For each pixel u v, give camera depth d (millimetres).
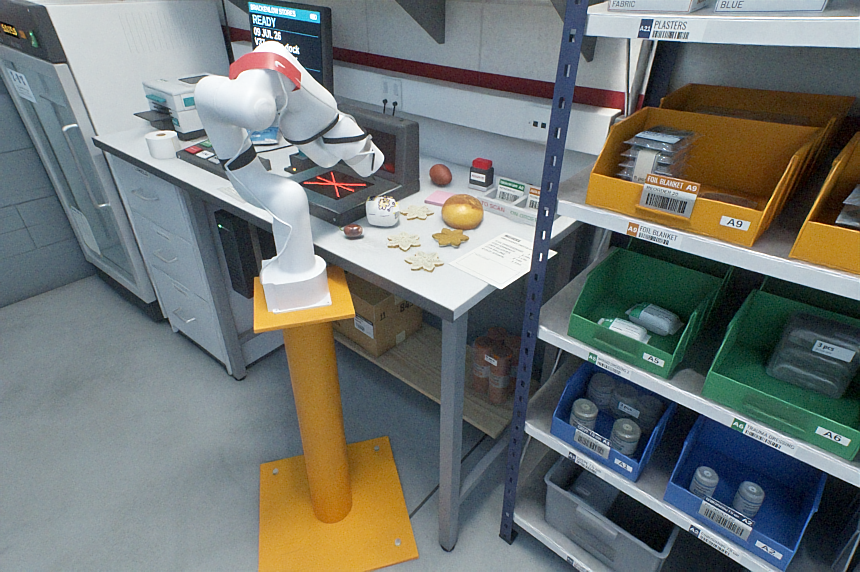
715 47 1151
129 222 2197
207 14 2132
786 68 1094
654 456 1233
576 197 990
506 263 1177
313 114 1057
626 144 1008
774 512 1124
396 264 1182
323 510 1598
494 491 1726
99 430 1978
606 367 1074
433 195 1474
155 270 2210
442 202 1434
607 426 1299
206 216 1790
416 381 1851
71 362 2290
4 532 1675
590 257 1546
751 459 1198
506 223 1346
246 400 2077
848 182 888
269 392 2110
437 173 1523
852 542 986
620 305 1205
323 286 1205
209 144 1767
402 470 1795
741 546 1067
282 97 1007
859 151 865
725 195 935
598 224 951
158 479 1795
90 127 1970
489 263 1178
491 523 1637
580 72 1348
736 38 720
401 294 1121
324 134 1144
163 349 2345
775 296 1023
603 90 1329
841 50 1038
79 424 2005
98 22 1887
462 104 1544
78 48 1870
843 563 985
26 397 2130
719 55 1152
